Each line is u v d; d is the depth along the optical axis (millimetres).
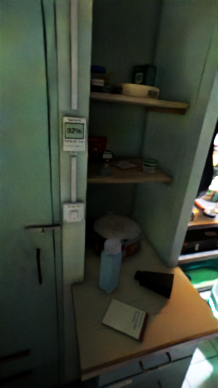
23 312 852
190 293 868
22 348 941
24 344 934
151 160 960
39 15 480
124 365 625
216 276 1929
